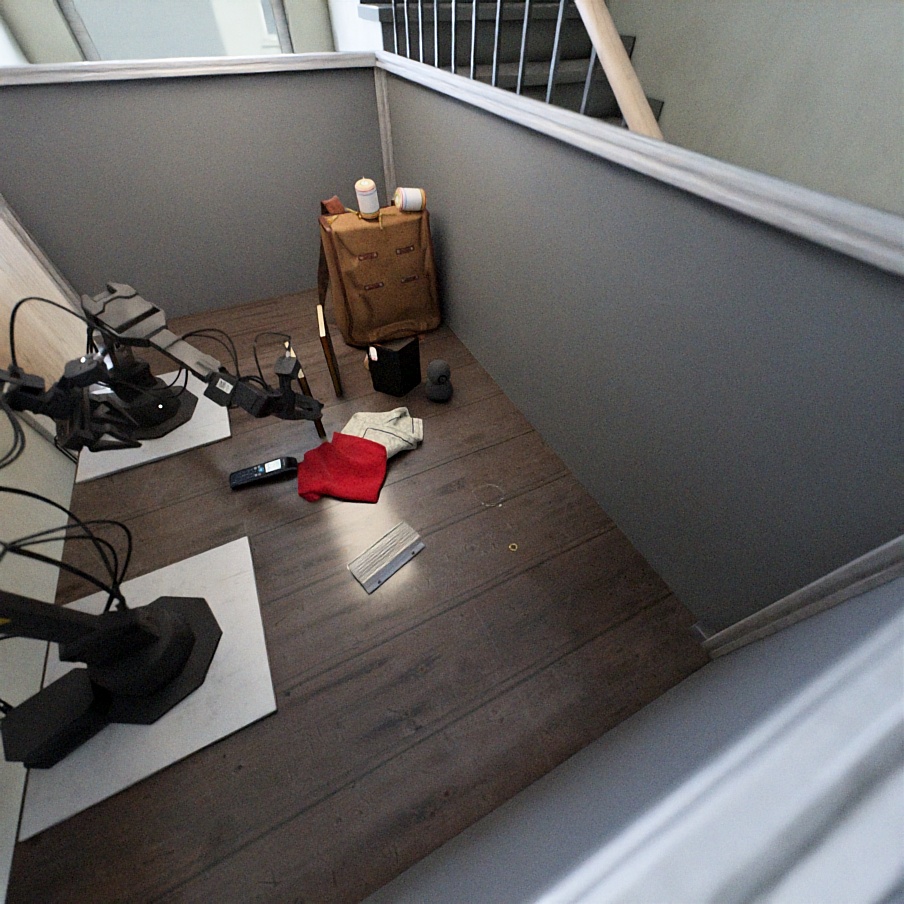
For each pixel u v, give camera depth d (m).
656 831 0.106
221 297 1.469
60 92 0.987
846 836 0.100
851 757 0.111
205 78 1.076
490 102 0.785
